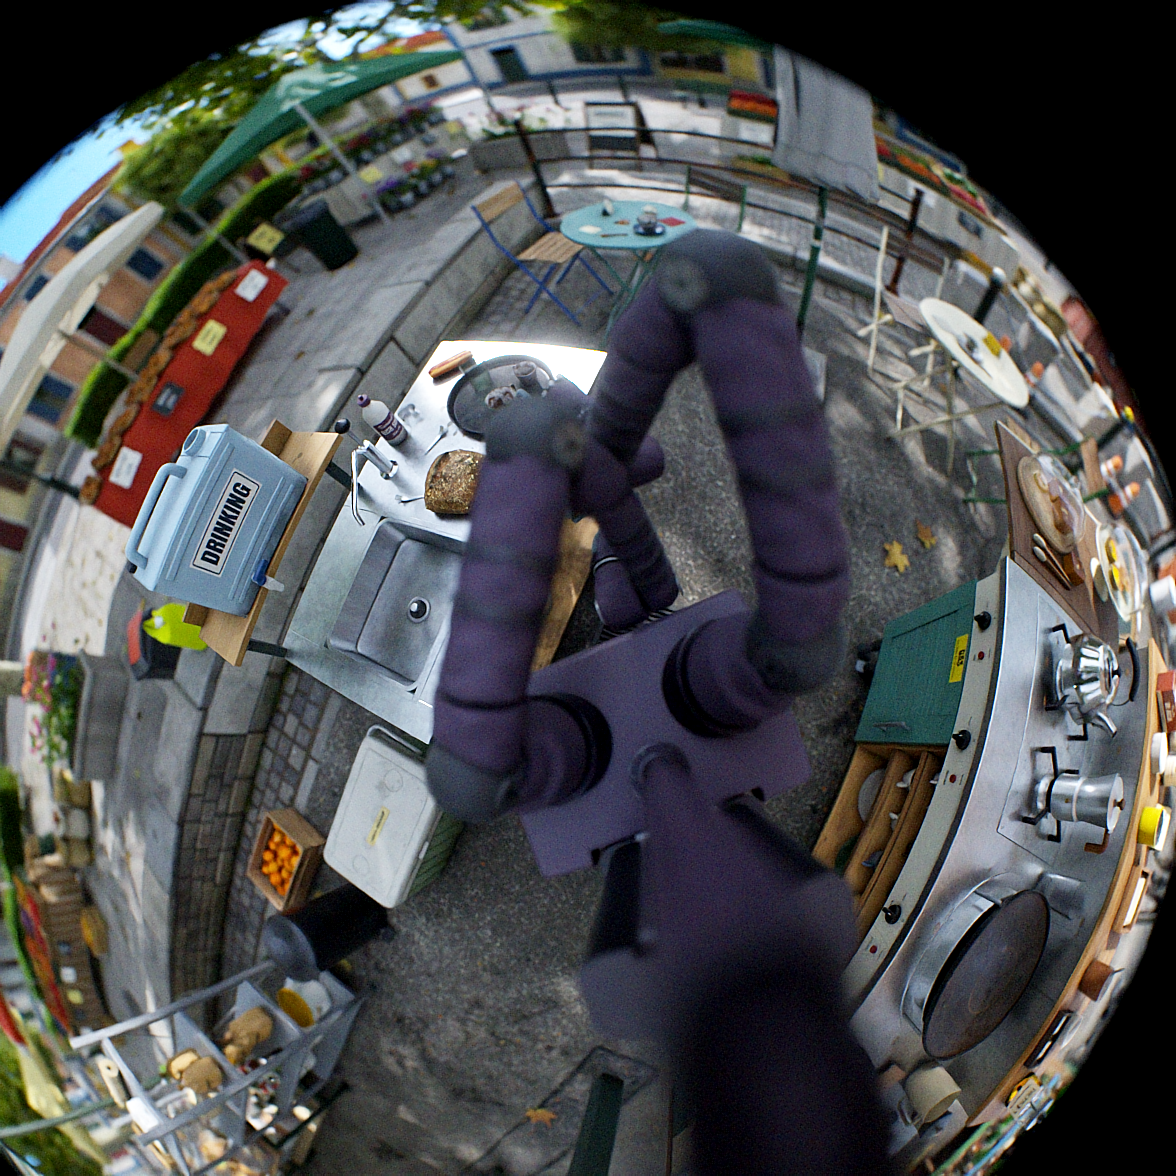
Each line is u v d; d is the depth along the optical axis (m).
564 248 1.390
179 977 1.814
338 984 1.653
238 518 0.641
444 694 0.415
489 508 0.351
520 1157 1.386
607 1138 0.962
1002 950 0.273
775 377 0.204
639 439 0.425
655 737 0.581
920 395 1.150
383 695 0.959
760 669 0.390
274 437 0.768
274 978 1.986
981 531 1.044
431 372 1.010
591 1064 1.396
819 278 1.340
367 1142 1.677
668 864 0.134
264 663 1.944
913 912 0.465
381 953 1.769
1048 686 0.359
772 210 1.058
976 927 0.368
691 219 0.915
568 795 0.575
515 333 1.922
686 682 0.524
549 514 0.351
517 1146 1.406
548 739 0.505
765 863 0.105
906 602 1.211
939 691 0.663
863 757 1.032
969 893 0.401
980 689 0.496
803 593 0.296
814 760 1.307
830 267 1.210
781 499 0.262
